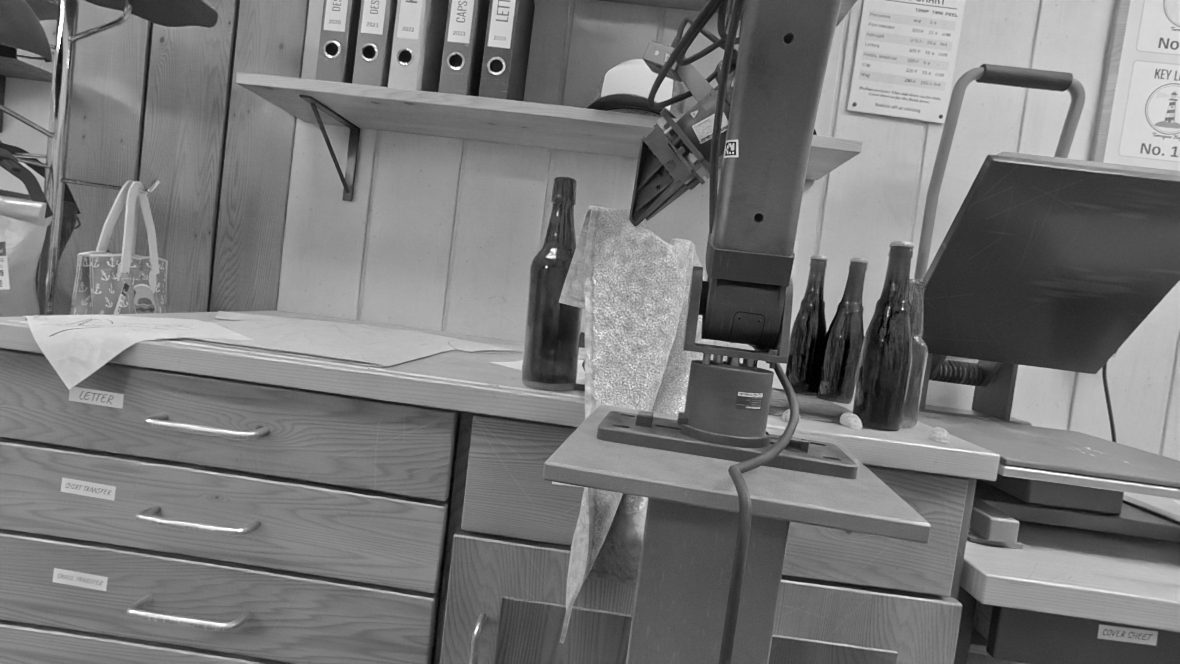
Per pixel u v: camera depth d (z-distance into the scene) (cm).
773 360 43.9
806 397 96.2
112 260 104.8
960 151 129.1
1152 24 124.5
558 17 131.8
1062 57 127.4
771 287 44.3
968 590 69.9
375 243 135.6
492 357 98.6
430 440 70.5
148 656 73.2
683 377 66.6
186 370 70.4
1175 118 125.1
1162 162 125.5
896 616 68.9
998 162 85.6
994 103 128.4
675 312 65.7
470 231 134.6
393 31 112.5
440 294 135.4
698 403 44.4
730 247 43.7
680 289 66.2
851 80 129.6
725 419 43.2
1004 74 109.5
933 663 68.9
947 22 127.3
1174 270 93.4
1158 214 87.9
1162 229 89.3
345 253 136.1
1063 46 127.3
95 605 73.3
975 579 68.9
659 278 65.9
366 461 71.0
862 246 130.9
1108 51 126.1
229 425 71.6
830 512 34.3
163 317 96.0
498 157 133.6
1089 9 126.8
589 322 66.0
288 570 72.0
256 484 71.7
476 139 131.9
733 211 43.2
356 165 135.1
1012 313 102.0
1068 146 112.5
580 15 131.6
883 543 68.6
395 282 135.8
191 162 136.8
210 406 71.6
